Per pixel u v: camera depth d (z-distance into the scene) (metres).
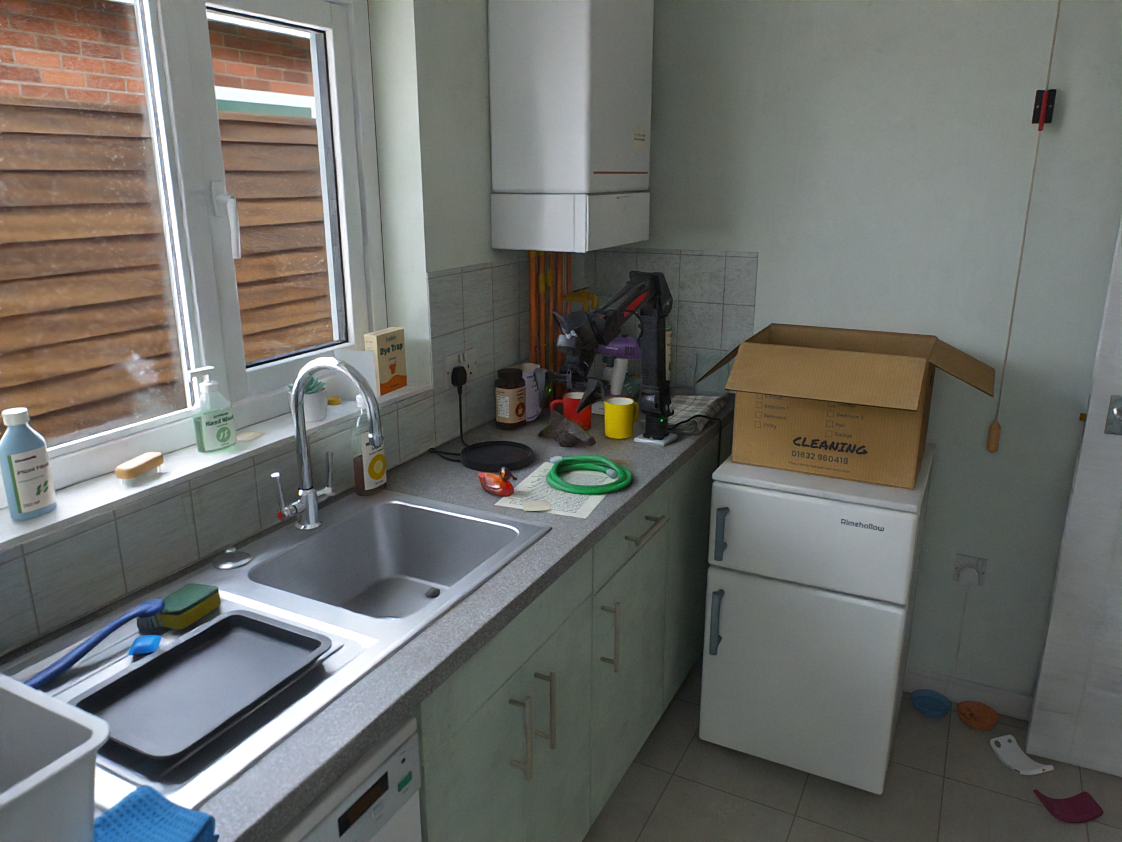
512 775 1.520
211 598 1.356
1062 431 2.284
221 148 1.642
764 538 2.125
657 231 2.682
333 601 1.699
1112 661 2.198
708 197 2.578
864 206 2.376
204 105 1.594
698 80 2.504
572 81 2.070
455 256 2.156
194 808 0.932
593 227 2.178
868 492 2.015
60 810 0.777
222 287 1.685
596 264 2.805
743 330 2.625
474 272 2.234
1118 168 2.081
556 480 1.894
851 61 2.300
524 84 2.132
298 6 1.769
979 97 2.181
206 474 1.527
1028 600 2.435
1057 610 2.223
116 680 1.134
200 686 1.157
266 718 1.096
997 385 2.331
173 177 1.550
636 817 2.136
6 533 1.248
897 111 2.278
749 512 2.126
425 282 2.060
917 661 2.636
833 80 2.332
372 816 1.122
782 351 2.075
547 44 2.077
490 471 1.985
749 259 2.561
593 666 1.812
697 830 2.093
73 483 1.443
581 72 2.054
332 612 1.349
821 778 2.271
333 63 1.886
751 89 2.440
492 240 2.292
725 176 2.538
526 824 1.602
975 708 2.532
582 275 2.828
